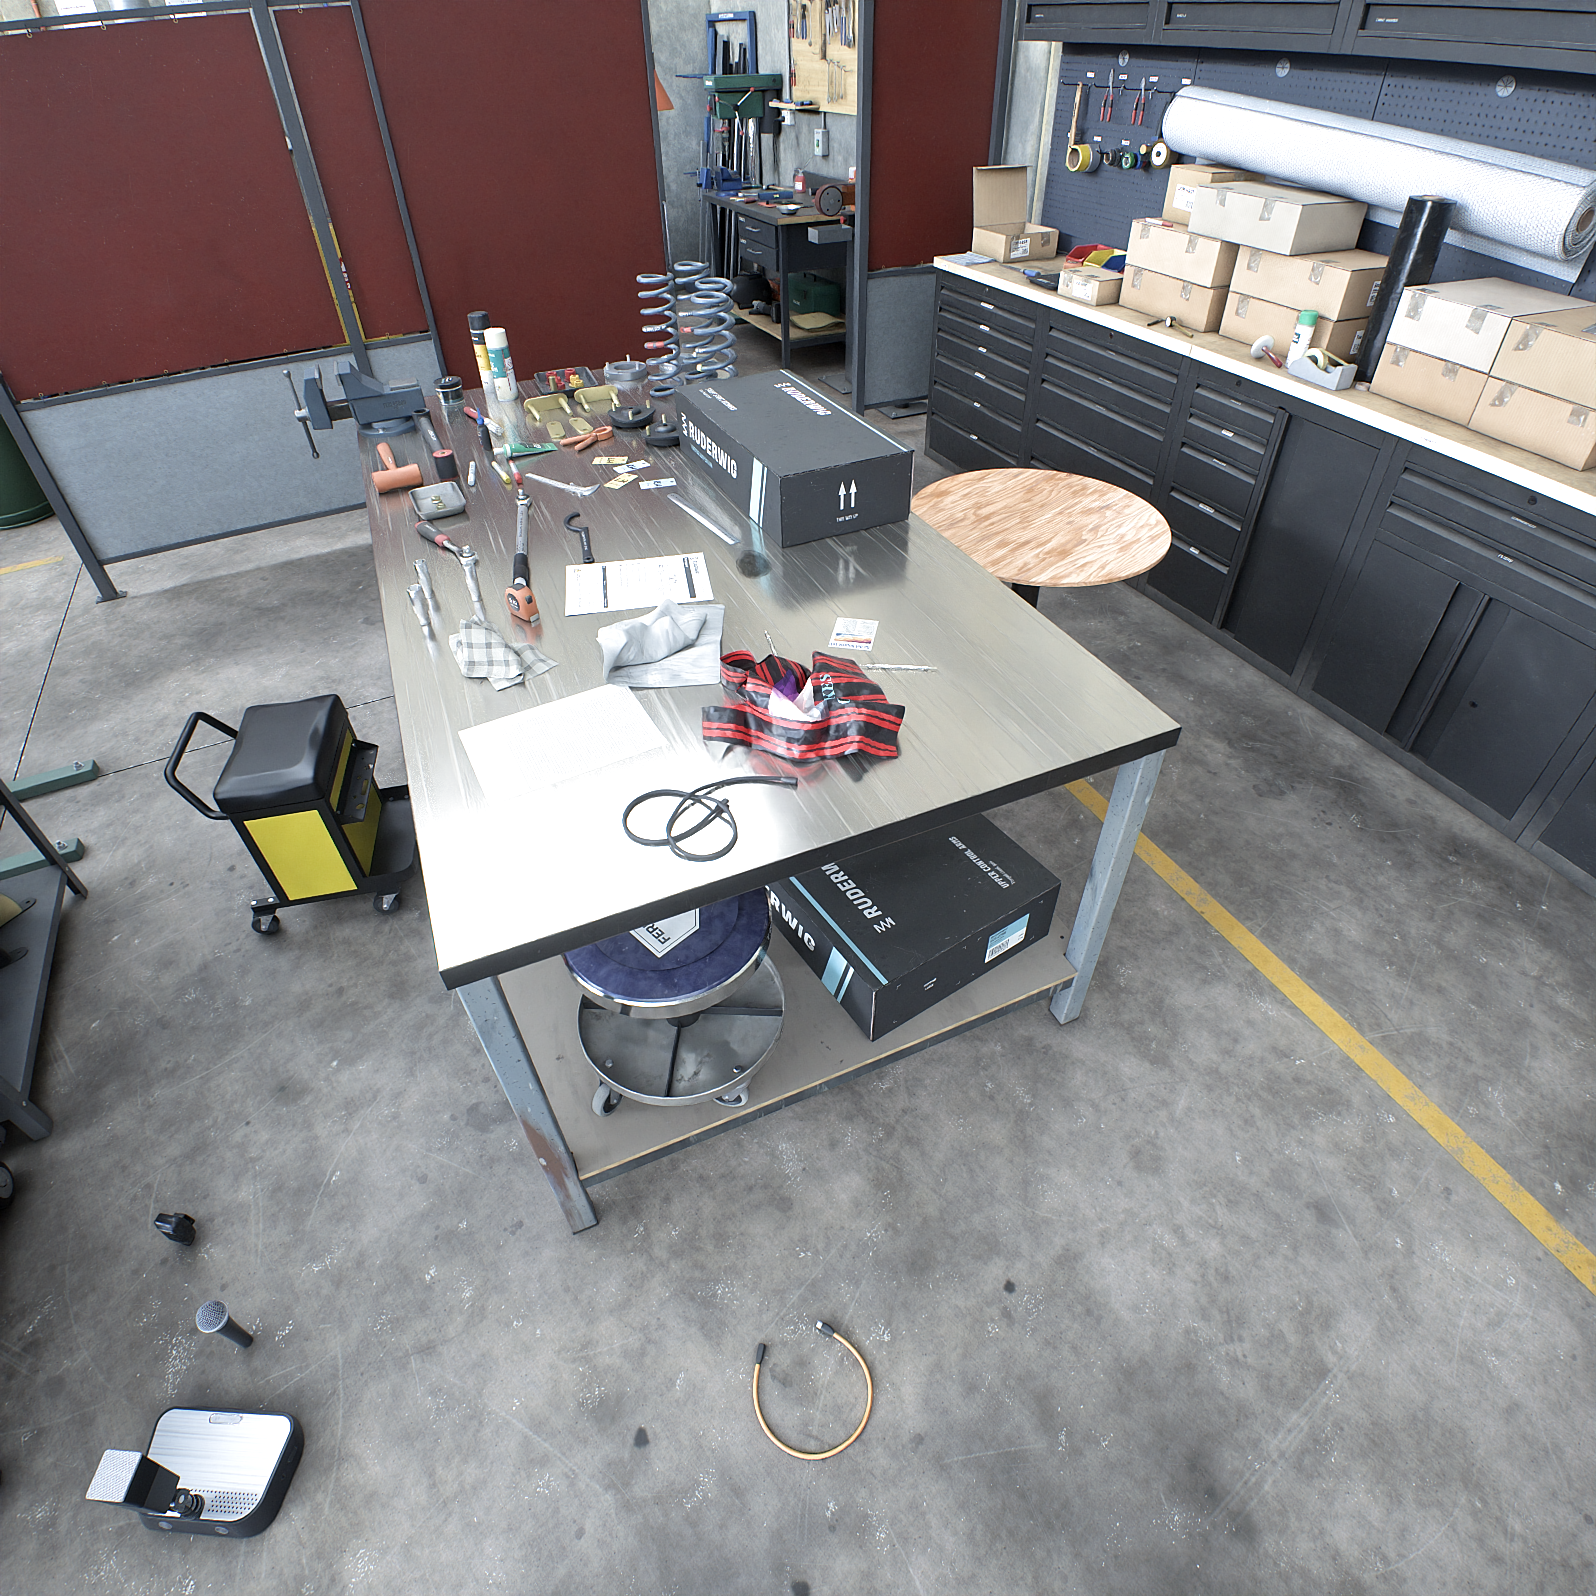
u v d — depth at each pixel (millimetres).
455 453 2443
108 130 2781
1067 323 3394
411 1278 1630
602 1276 1634
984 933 1777
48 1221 1698
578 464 2359
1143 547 2158
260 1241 1678
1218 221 2813
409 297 3485
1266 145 2753
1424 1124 1820
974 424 4131
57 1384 1479
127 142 2822
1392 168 2438
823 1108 1886
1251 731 2830
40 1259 1642
